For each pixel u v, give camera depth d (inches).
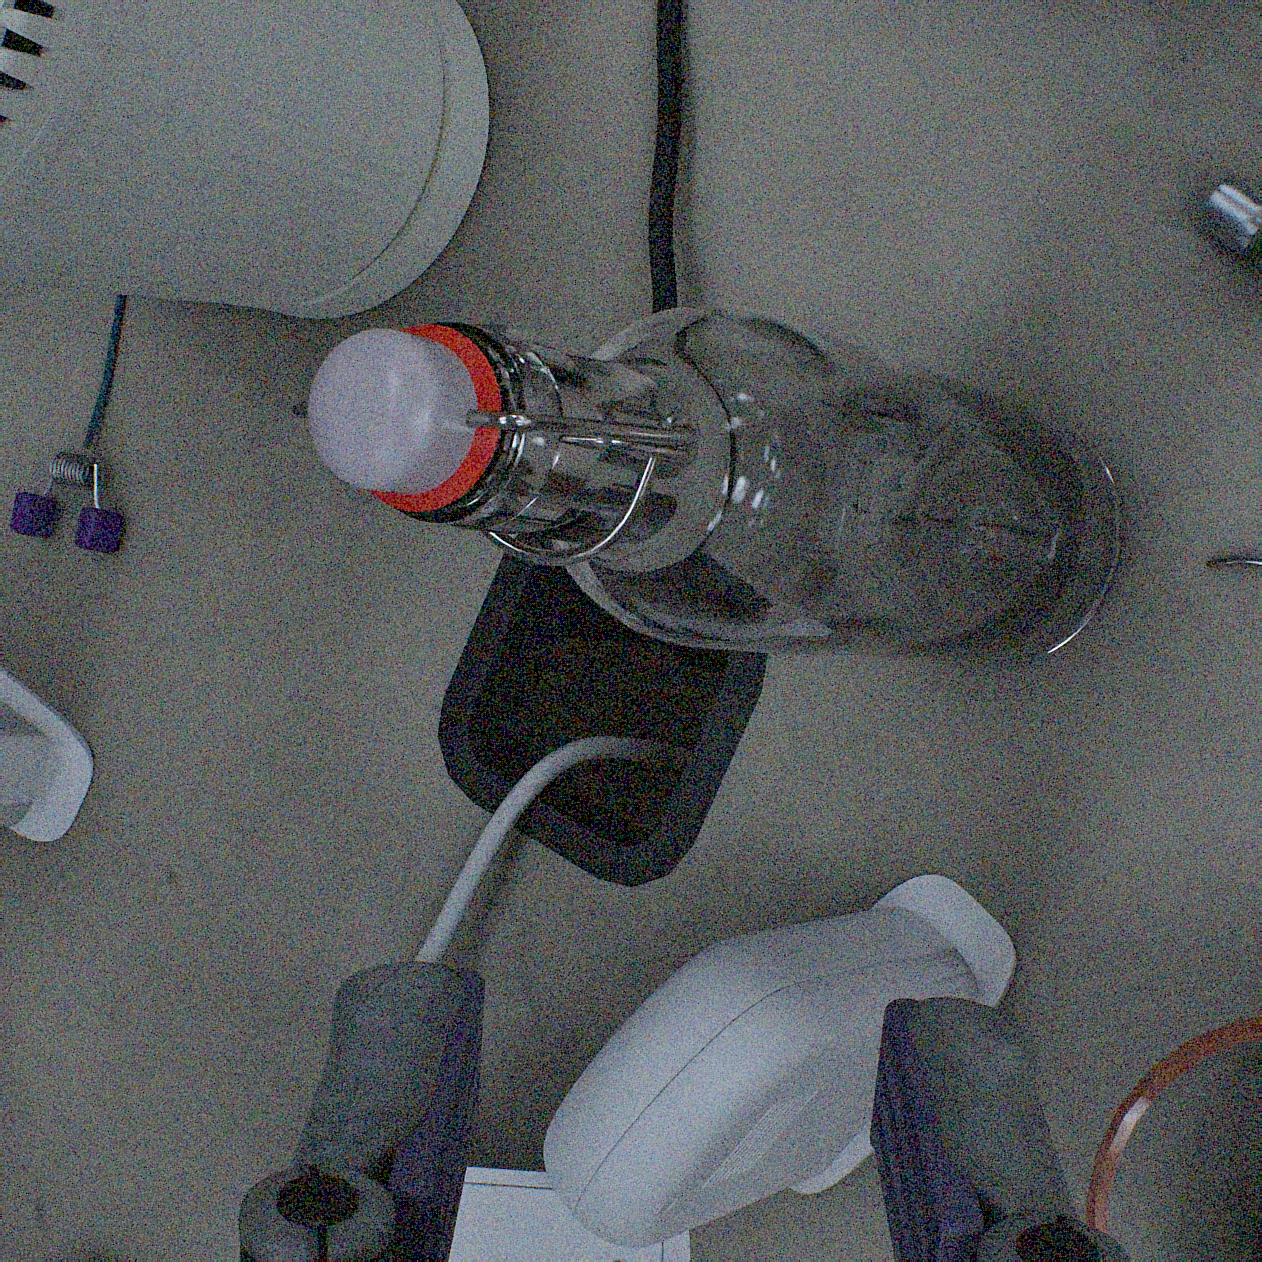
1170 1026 20.05
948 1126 7.60
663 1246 19.37
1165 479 20.21
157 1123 25.46
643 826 55.69
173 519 25.60
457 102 23.13
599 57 23.12
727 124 22.40
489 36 23.76
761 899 21.98
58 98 18.15
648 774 55.67
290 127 20.65
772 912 21.92
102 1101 25.85
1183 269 20.18
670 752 24.83
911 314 21.41
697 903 22.31
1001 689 20.88
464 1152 8.07
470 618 23.66
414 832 23.92
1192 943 19.97
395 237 23.31
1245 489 19.87
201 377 25.46
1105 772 20.39
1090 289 20.59
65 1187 26.07
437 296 23.98
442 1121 7.48
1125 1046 20.23
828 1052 17.84
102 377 26.16
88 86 18.31
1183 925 20.02
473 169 23.55
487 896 23.47
